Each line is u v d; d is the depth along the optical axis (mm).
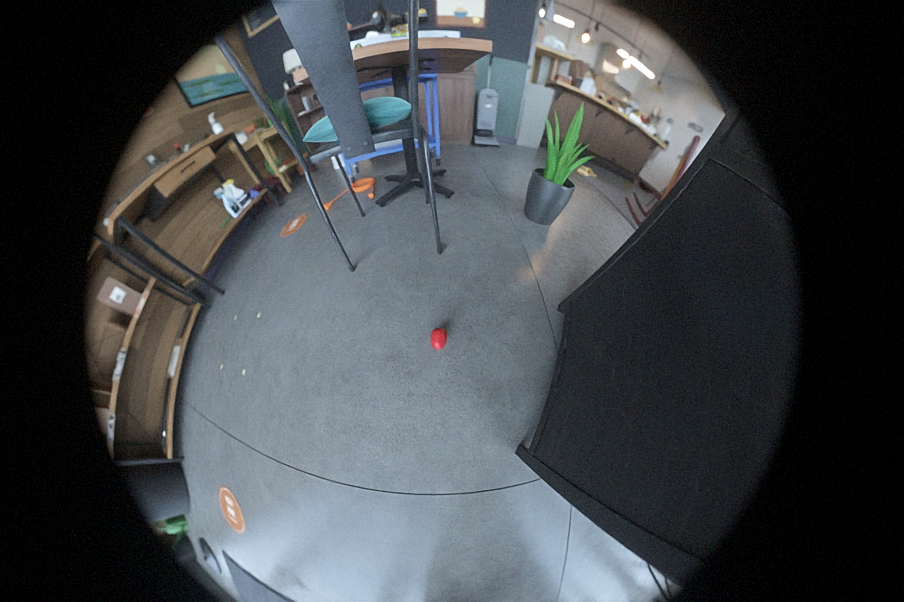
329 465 352
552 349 499
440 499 327
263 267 711
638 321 186
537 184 594
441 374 478
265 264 720
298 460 344
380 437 402
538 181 580
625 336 209
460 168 1093
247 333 531
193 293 535
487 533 269
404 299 582
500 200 862
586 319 356
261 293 626
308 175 308
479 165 1136
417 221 769
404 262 654
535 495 314
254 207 1020
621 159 1501
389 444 394
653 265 168
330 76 103
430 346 513
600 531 199
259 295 621
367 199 906
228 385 419
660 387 110
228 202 573
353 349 509
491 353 500
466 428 414
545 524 261
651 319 158
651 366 136
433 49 166
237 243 923
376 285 610
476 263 646
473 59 236
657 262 158
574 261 663
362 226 775
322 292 606
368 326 542
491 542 252
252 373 456
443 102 1015
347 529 258
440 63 286
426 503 321
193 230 453
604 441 159
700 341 70
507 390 454
